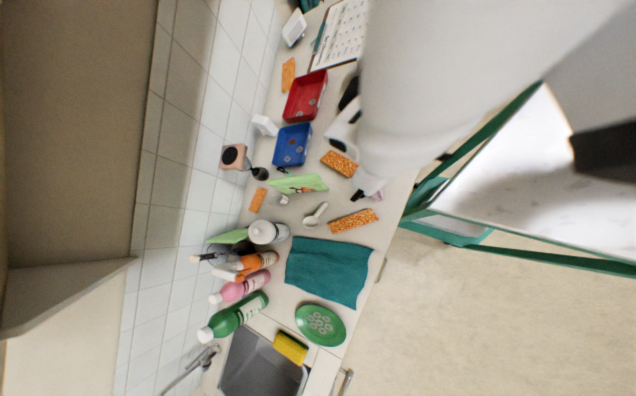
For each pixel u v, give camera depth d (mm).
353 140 155
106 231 299
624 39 55
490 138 283
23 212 222
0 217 152
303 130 440
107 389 390
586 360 677
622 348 636
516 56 51
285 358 754
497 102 73
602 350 658
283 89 467
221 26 347
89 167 258
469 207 279
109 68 244
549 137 236
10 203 212
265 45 453
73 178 248
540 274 737
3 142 176
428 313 941
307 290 435
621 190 208
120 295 351
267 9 424
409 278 987
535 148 243
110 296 336
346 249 383
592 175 75
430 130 89
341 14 390
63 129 228
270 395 648
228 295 360
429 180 775
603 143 66
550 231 236
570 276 696
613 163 65
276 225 410
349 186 385
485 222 271
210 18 326
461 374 870
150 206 341
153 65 279
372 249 354
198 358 536
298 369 718
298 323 439
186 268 464
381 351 1065
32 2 185
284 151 476
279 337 455
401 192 332
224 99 402
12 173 206
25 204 221
